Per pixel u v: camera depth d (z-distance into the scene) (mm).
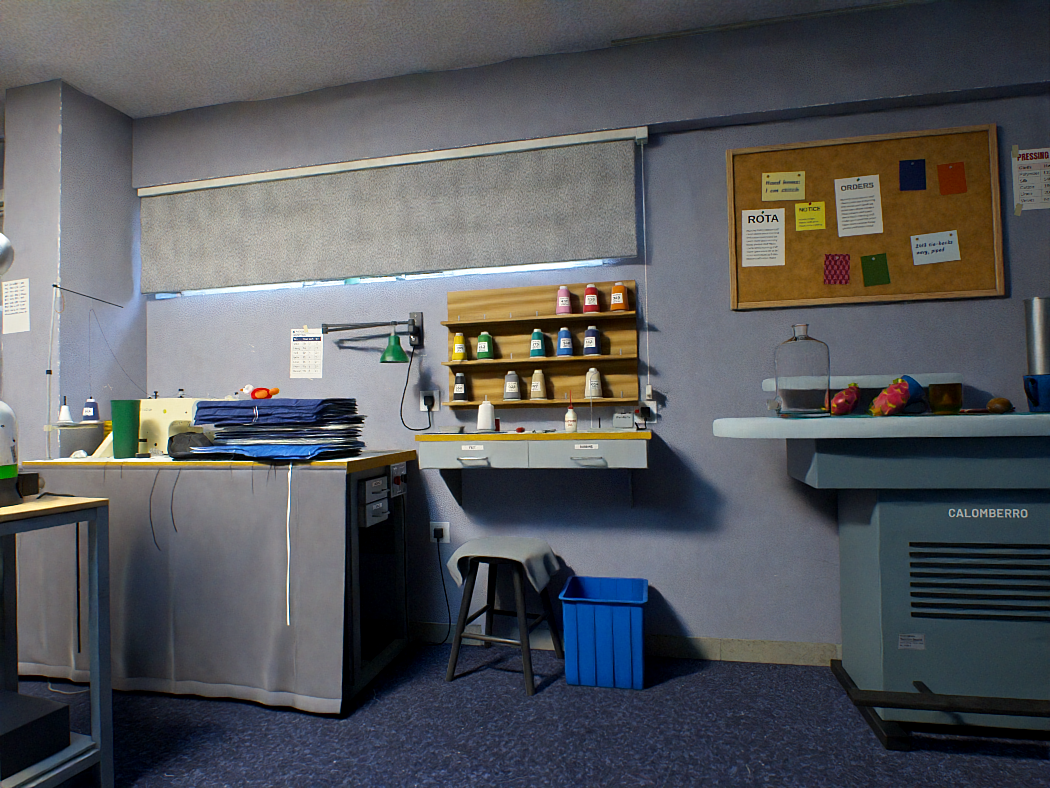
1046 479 1509
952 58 1947
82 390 2374
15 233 2338
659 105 2148
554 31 2112
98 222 2461
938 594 1589
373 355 2453
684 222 2199
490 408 2150
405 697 1904
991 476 1536
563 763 1527
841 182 2073
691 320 2188
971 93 1961
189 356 2642
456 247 2327
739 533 2139
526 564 1937
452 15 2013
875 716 1641
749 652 2113
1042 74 1889
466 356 2307
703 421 2172
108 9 1926
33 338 2308
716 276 2172
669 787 1417
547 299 2290
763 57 2074
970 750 1526
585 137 2213
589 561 2250
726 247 2166
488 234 2305
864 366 2061
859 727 1658
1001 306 1974
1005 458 1530
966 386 1992
